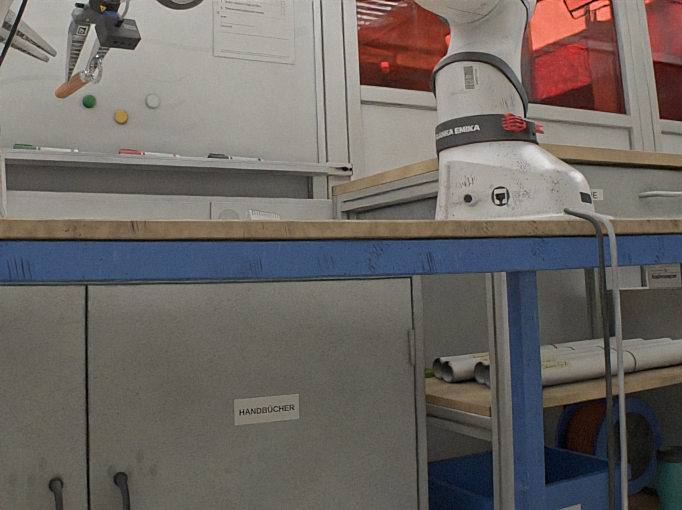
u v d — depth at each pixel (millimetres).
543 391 1278
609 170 1287
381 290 1220
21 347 978
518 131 846
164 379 1051
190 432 1053
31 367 979
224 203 1600
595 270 1966
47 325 997
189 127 1620
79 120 1523
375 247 634
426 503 1192
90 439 995
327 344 1165
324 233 620
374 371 1191
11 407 959
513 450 1064
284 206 1667
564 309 2064
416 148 1934
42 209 1450
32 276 546
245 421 1089
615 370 1387
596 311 1948
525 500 1027
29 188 1519
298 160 1717
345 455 1147
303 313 1156
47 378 985
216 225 593
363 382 1180
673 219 743
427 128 1959
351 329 1186
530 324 1069
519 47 903
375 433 1175
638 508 1578
